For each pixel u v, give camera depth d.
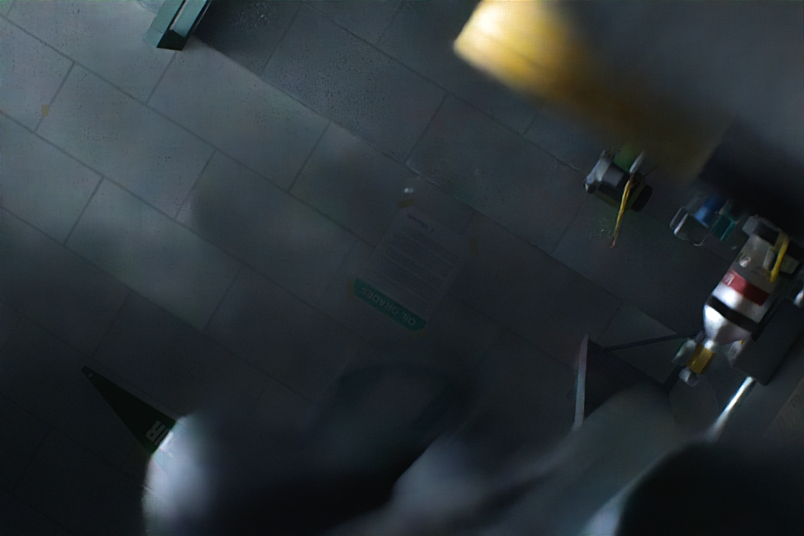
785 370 2.629
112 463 4.074
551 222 3.854
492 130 3.852
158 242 3.996
